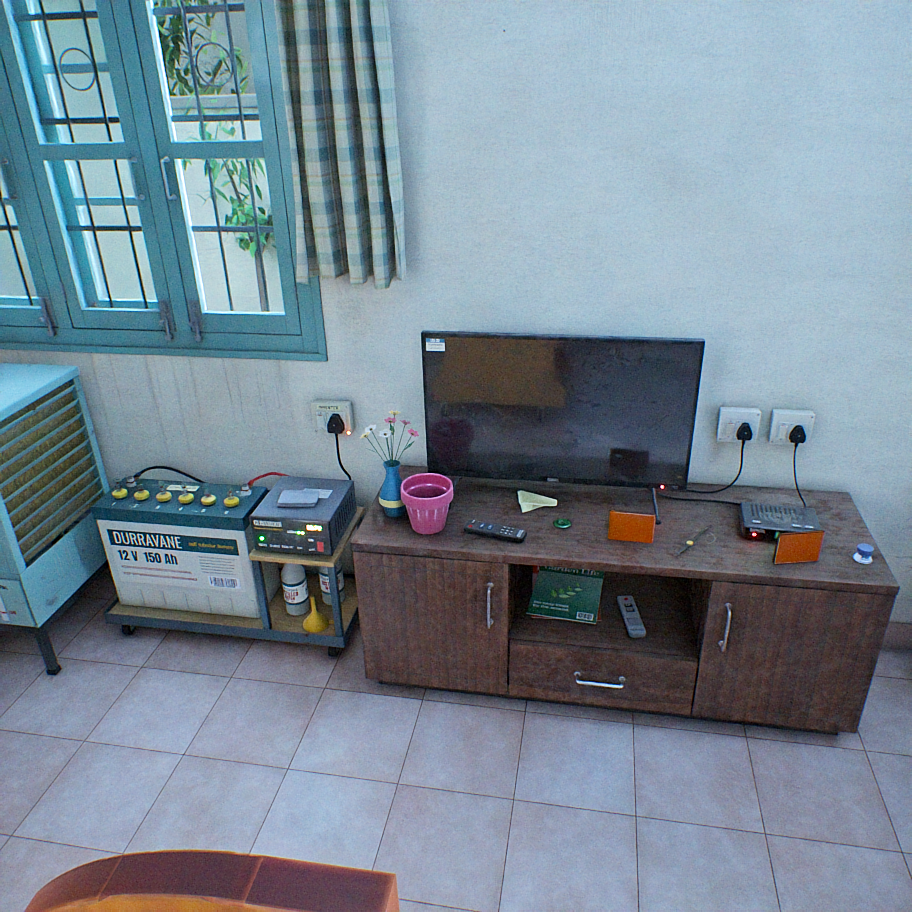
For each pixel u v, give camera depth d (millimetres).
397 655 2208
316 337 2315
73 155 2197
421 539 2057
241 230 2268
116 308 2416
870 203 1877
